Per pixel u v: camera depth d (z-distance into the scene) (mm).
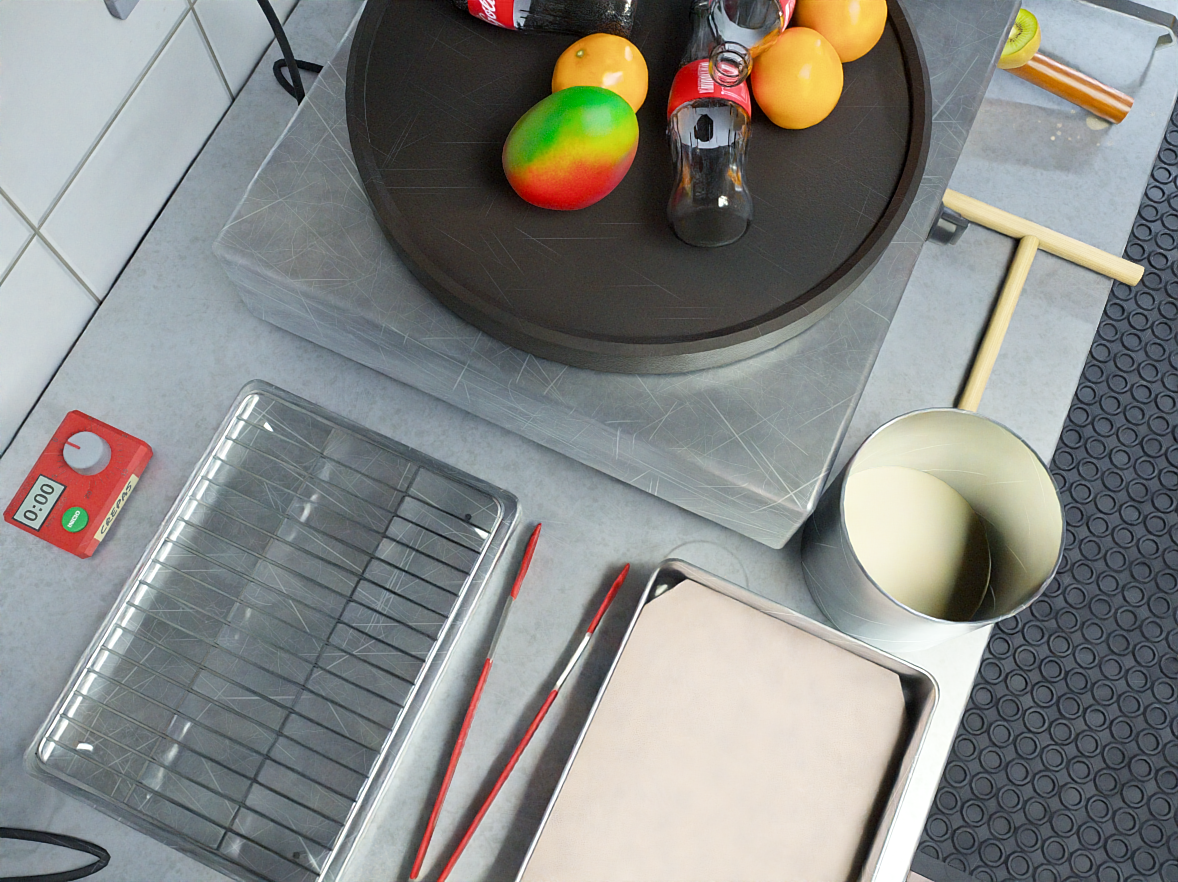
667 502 820
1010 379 856
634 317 697
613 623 793
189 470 819
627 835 732
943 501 808
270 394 805
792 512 703
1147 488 1771
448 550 803
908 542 798
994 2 808
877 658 755
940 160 768
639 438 706
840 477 710
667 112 714
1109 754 1650
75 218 798
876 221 721
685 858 730
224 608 787
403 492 786
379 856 743
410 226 713
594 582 801
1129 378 1831
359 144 720
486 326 706
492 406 776
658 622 774
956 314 871
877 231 712
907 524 802
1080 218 899
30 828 743
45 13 686
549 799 756
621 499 820
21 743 759
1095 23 956
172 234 876
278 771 755
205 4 837
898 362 858
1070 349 864
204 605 787
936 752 771
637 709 758
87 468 782
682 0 769
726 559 808
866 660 768
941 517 804
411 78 746
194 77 863
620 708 757
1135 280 870
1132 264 870
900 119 745
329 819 719
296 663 776
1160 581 1730
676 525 815
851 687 762
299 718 765
